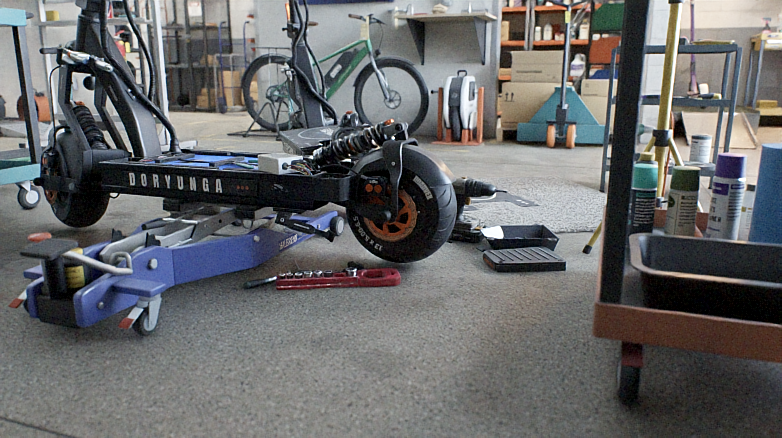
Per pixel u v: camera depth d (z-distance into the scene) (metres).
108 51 1.885
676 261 1.222
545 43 6.860
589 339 1.265
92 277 1.306
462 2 4.990
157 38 3.375
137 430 0.941
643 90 4.959
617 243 0.934
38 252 1.076
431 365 1.152
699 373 1.122
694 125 4.930
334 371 1.128
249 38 8.145
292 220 1.609
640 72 0.870
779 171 1.215
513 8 6.898
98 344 1.239
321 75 3.056
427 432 0.937
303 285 1.561
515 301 1.475
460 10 5.010
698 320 0.911
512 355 1.193
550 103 4.571
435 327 1.324
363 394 1.047
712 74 6.745
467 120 4.706
